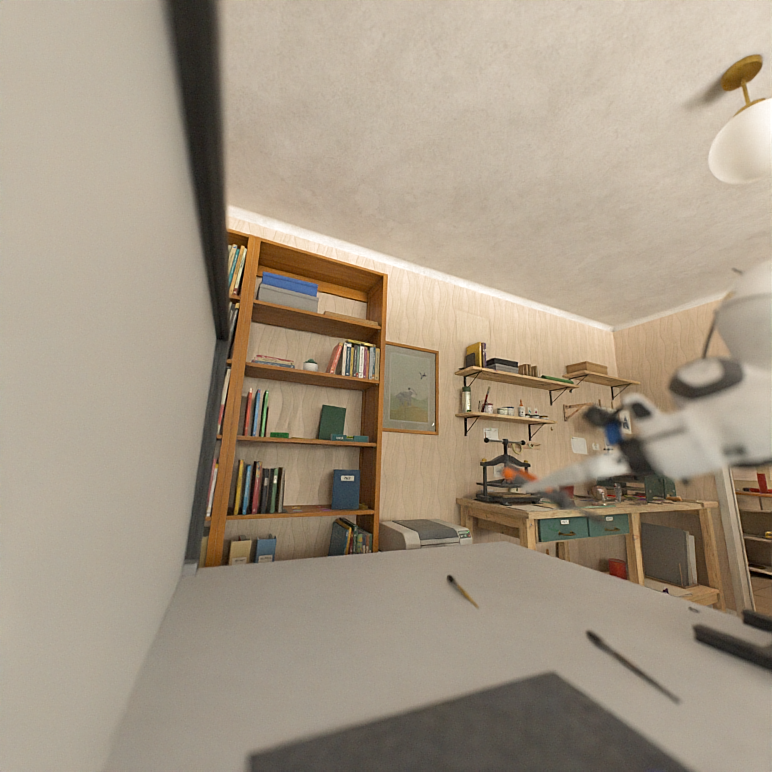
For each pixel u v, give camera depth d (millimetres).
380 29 1155
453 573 1066
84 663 290
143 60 256
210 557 1450
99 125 204
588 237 2174
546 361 3052
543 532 1862
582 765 398
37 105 149
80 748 307
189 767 382
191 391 716
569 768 393
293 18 1134
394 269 2492
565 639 690
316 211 2028
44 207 162
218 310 916
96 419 252
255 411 1655
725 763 412
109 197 228
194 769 380
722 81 1261
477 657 616
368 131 1518
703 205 1876
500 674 569
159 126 310
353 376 1897
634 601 896
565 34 1150
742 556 2568
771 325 539
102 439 268
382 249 2376
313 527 1930
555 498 568
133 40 235
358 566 1101
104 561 309
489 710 480
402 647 639
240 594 852
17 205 144
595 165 1649
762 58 1194
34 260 160
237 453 1826
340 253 2317
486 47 1194
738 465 493
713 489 2709
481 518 2174
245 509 1557
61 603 233
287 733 433
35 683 211
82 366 220
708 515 2645
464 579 1016
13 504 167
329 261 1960
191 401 734
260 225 2103
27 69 140
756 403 401
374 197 1903
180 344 535
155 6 266
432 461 2350
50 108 158
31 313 162
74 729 286
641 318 3325
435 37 1171
